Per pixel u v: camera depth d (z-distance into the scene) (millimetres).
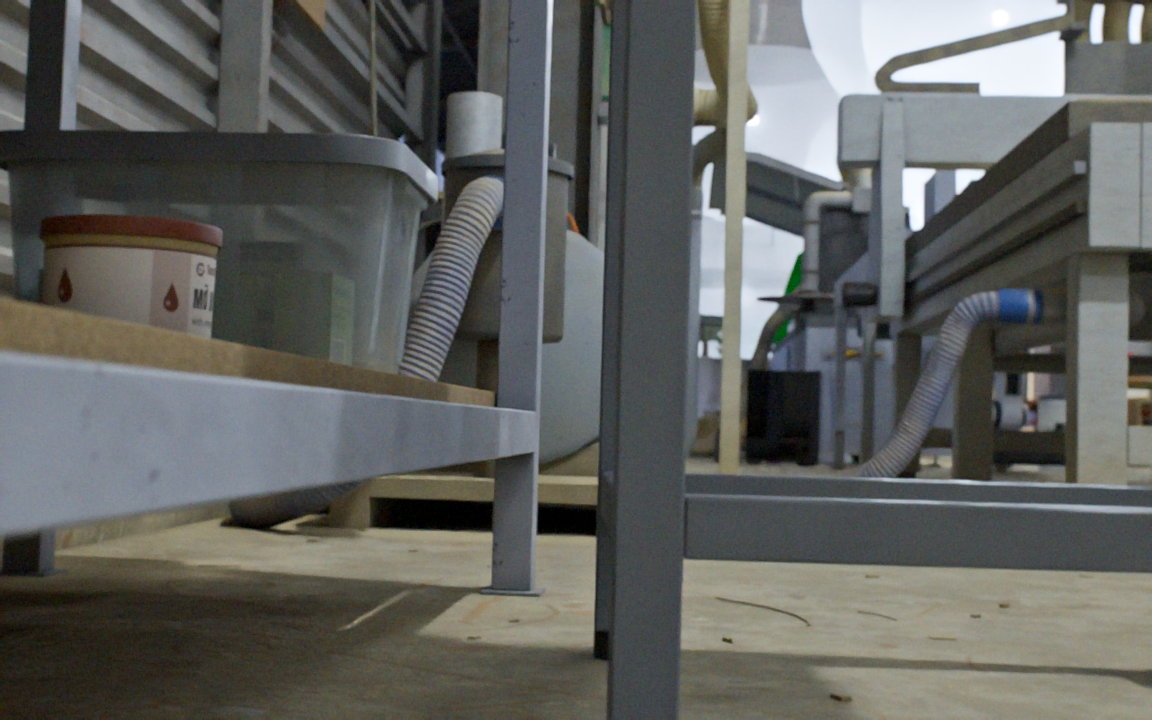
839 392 7280
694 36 764
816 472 6562
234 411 505
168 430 441
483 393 1462
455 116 2822
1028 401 23149
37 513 353
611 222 1141
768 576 1811
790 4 15182
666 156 760
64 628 1206
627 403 753
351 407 684
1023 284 3888
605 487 997
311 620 1297
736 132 4188
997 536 750
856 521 751
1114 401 3153
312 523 2470
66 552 1849
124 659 1064
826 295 8561
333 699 936
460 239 2207
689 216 759
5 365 334
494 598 1500
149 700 915
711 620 1378
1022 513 750
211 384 480
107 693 934
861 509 751
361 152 1263
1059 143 3366
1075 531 749
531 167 1559
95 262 840
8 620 1237
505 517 1541
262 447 540
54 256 853
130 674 1004
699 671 1087
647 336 755
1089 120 3289
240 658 1083
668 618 747
